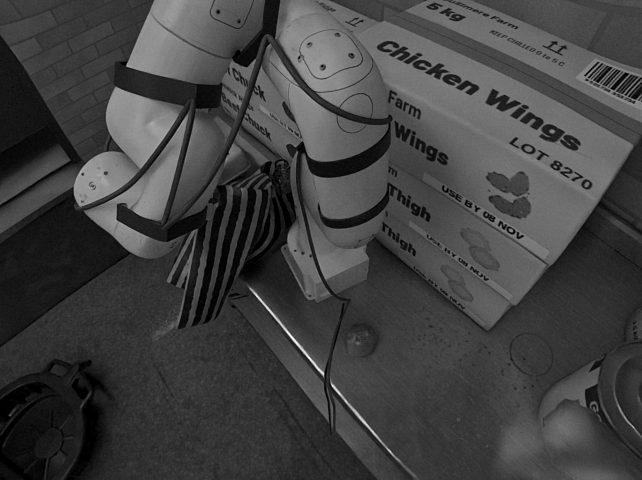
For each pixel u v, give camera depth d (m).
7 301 1.715
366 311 0.671
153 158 0.326
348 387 0.600
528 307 0.660
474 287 0.599
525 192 0.428
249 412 1.412
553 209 0.413
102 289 1.742
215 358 1.535
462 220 0.531
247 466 1.306
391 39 0.552
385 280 0.704
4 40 1.489
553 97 0.463
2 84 1.729
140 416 1.415
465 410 0.571
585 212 0.384
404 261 0.717
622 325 0.626
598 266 0.696
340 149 0.322
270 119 0.829
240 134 0.962
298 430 1.369
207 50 0.309
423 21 0.581
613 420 0.391
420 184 0.556
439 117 0.461
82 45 1.715
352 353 0.621
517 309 0.660
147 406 1.436
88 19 1.659
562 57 0.517
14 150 1.953
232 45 0.321
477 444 0.541
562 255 0.716
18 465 1.318
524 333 0.634
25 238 1.930
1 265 1.837
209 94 0.335
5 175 1.993
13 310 1.686
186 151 0.327
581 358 0.600
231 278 0.688
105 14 1.698
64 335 1.616
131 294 1.721
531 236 0.457
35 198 2.094
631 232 0.670
